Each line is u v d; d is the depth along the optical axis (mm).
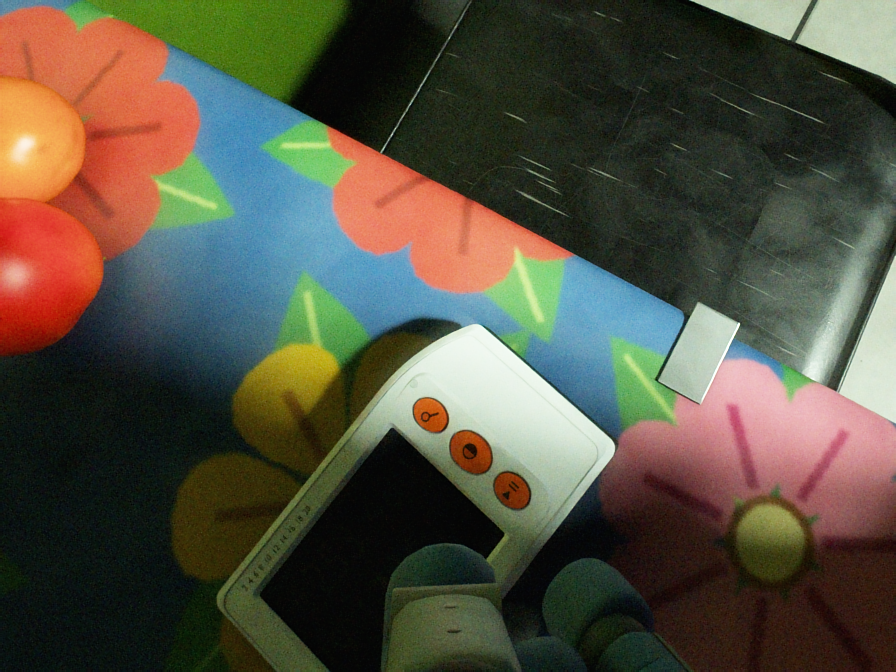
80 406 324
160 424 320
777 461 304
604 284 326
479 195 651
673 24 688
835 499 300
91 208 347
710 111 662
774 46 681
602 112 666
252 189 346
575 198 646
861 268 623
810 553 295
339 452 289
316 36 1061
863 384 1039
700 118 660
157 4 806
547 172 654
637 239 634
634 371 316
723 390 312
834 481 301
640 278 625
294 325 328
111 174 351
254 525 307
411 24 1220
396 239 336
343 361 323
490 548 276
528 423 281
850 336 614
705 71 673
